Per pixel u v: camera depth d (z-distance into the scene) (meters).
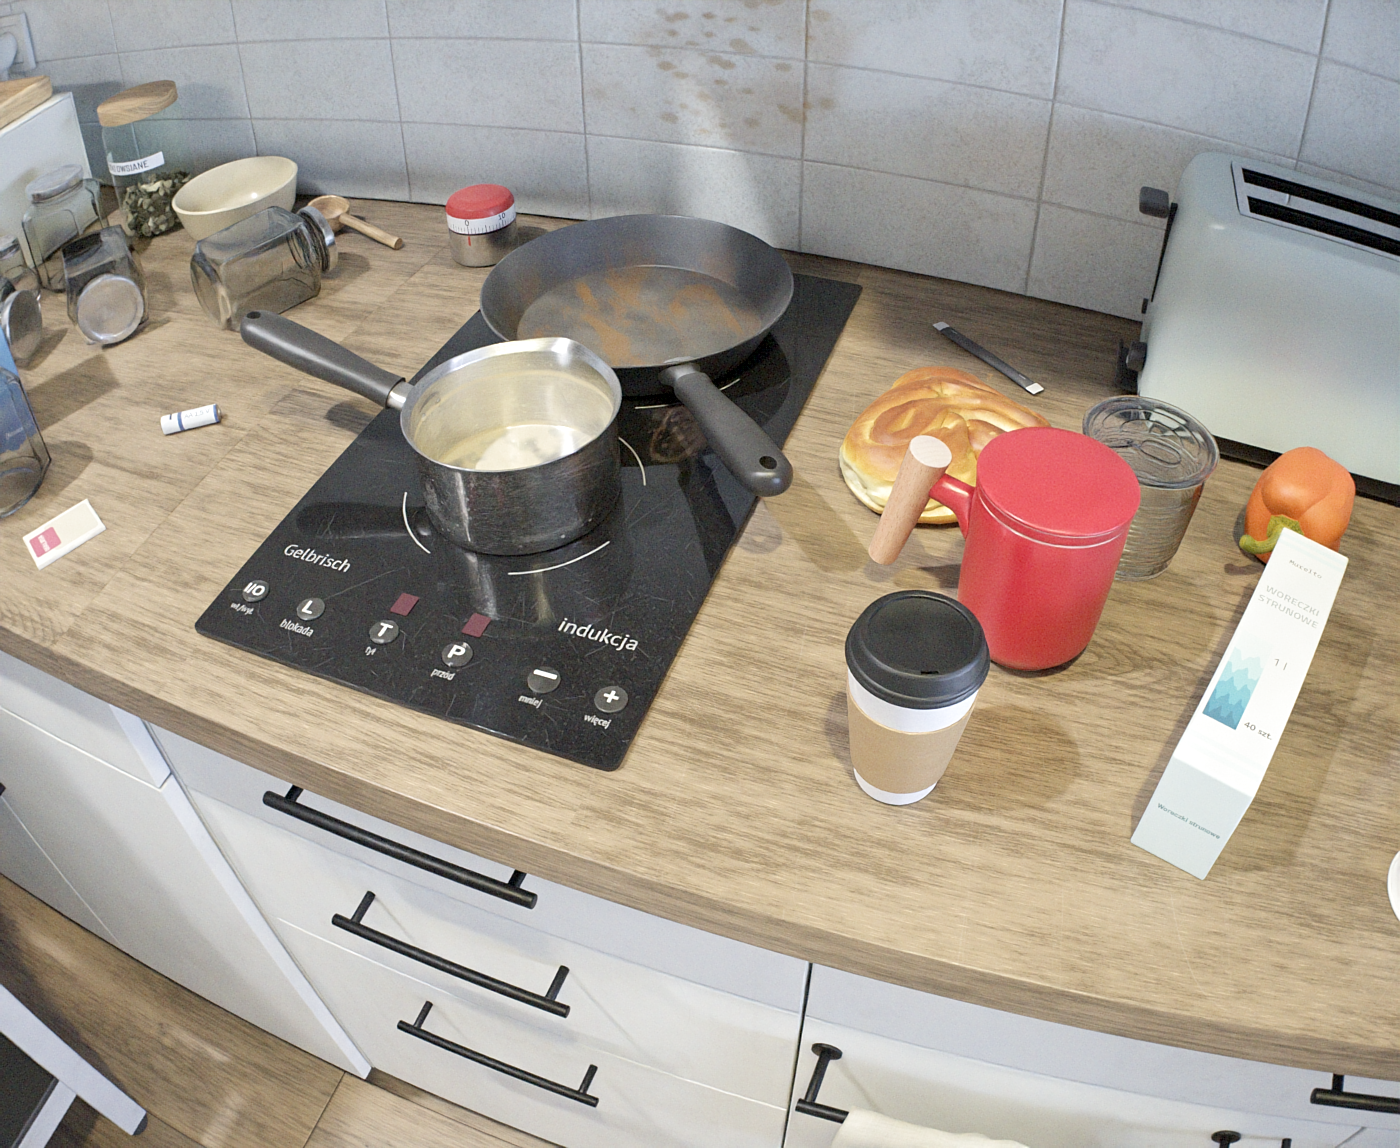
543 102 0.946
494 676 0.615
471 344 0.861
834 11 0.805
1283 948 0.484
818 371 0.828
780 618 0.654
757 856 0.538
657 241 0.932
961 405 0.735
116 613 0.656
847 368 0.840
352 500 0.726
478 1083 1.072
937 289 0.930
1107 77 0.764
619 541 0.694
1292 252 0.637
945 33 0.788
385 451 0.764
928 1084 0.694
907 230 0.919
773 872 0.531
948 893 0.520
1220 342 0.696
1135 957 0.488
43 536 0.705
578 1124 1.051
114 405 0.830
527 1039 0.898
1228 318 0.683
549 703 0.602
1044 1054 0.614
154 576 0.681
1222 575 0.677
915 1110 0.735
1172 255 0.703
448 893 0.731
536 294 0.899
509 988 0.730
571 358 0.730
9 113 0.938
